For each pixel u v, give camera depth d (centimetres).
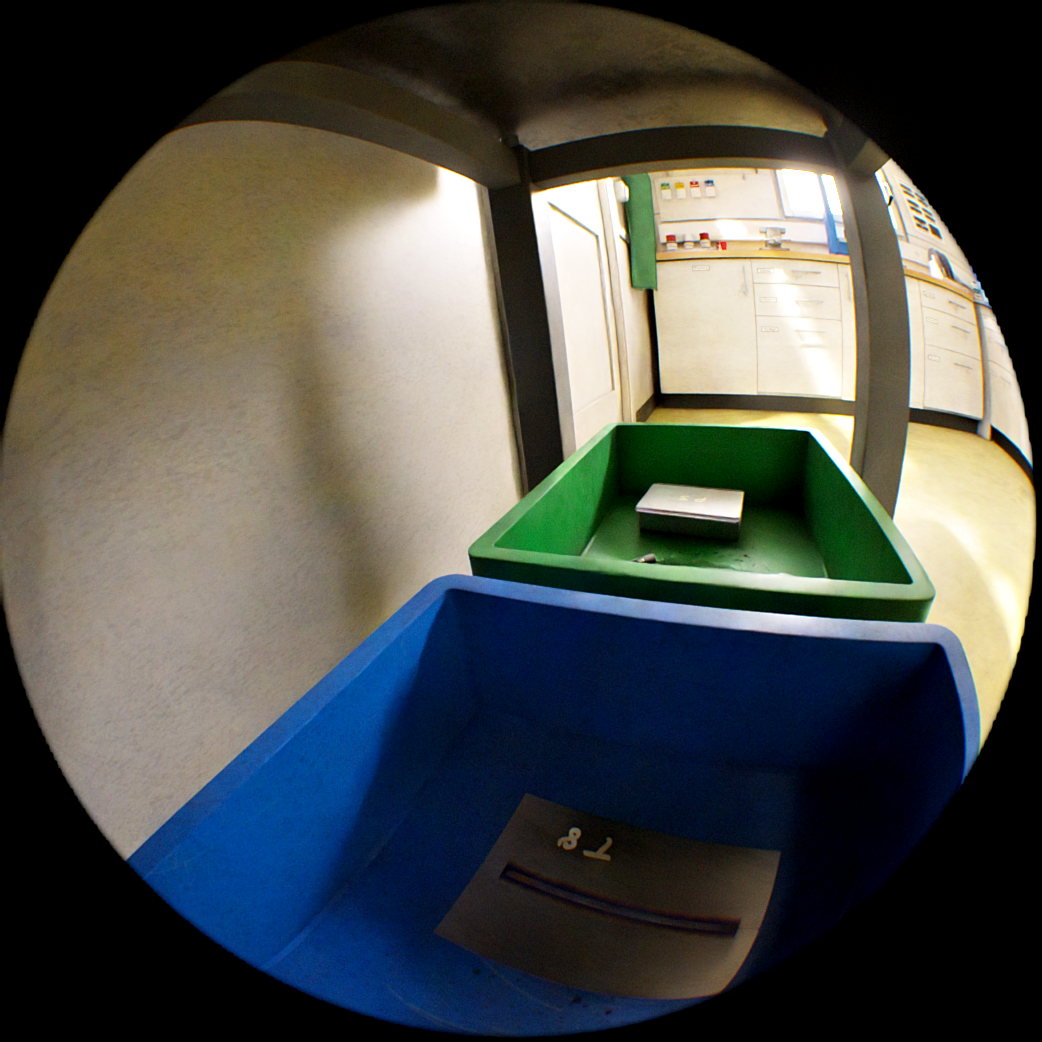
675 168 37.2
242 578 33.6
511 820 19.7
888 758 14.1
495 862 17.3
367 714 18.4
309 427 39.4
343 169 36.0
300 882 13.3
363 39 14.2
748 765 19.9
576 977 10.5
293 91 14.0
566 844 17.9
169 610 26.8
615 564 23.9
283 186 30.1
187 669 28.0
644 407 203.3
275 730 14.6
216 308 28.0
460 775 23.1
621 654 20.6
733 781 19.4
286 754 14.0
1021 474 82.8
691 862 15.4
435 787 22.3
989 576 49.6
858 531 26.9
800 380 187.9
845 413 187.1
